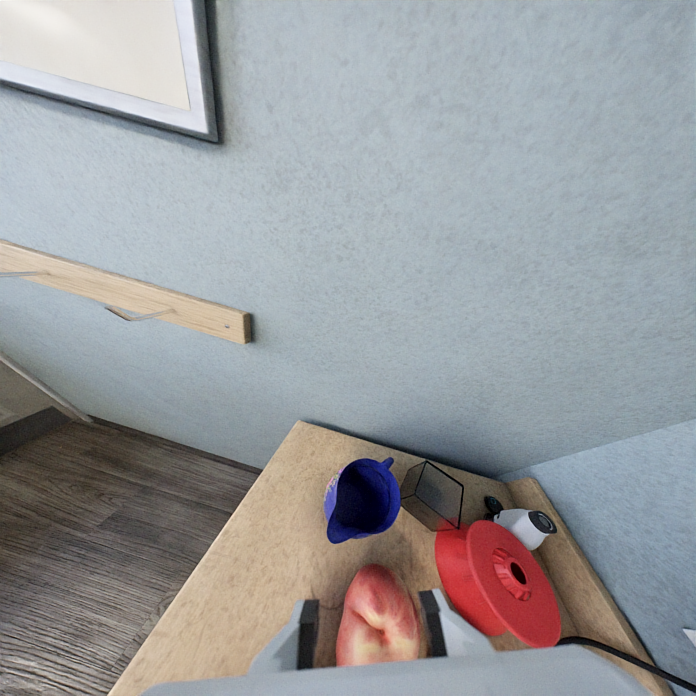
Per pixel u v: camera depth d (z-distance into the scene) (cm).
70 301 37.2
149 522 70.2
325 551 25.3
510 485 40.3
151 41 13.6
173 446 93.5
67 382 67.6
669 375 22.4
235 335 30.8
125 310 35.5
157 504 74.8
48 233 27.9
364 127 15.0
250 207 20.3
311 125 15.5
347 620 18.5
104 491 74.4
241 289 27.2
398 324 25.5
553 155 14.0
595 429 30.1
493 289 20.4
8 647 46.5
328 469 34.8
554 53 11.6
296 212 19.7
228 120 16.4
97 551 61.8
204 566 21.8
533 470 39.7
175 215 22.4
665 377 22.6
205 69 14.2
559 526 30.7
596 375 24.3
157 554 64.3
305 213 19.6
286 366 36.2
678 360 21.1
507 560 23.3
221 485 85.2
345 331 28.1
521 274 19.1
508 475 43.8
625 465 28.8
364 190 17.5
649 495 25.7
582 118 12.8
